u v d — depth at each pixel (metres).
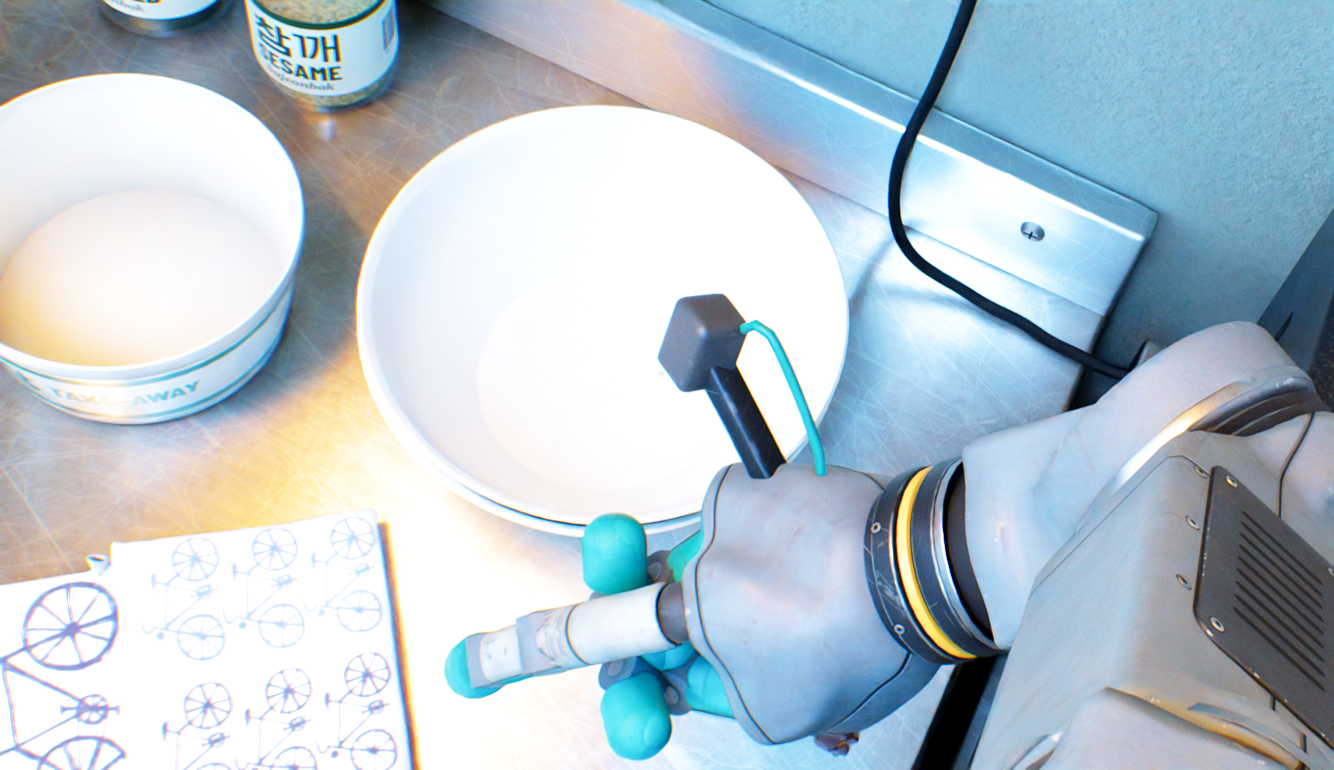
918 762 0.856
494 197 0.864
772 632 0.570
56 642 0.776
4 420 0.822
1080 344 0.981
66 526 0.808
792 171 0.981
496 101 0.959
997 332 0.971
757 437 0.592
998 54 0.894
